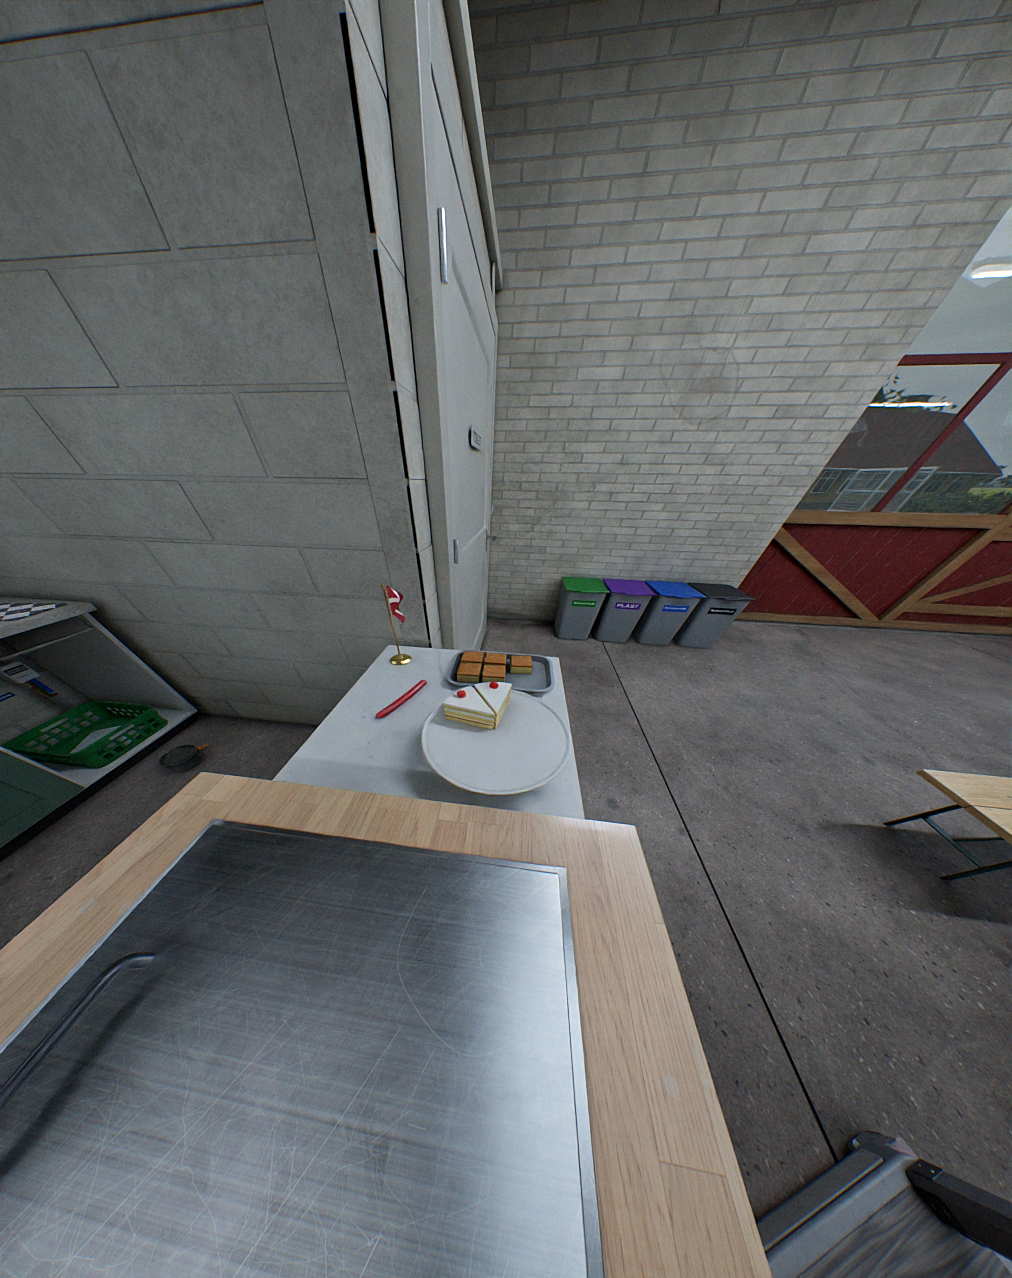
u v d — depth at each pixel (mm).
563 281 1372
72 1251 170
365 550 809
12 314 557
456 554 970
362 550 810
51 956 279
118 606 1086
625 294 1376
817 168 1117
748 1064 658
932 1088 635
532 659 931
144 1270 167
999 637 2561
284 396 593
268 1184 187
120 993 255
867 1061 664
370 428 613
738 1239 179
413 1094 215
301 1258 170
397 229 496
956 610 2496
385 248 471
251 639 1125
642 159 1147
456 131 568
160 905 308
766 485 1814
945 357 1591
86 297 530
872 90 1013
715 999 740
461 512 1080
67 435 696
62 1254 170
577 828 389
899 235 1191
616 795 1219
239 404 614
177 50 367
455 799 533
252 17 349
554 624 2632
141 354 576
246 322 527
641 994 264
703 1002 736
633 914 313
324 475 687
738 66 1012
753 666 2098
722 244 1254
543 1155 197
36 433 701
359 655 1112
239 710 1524
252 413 620
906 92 1009
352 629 1022
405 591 885
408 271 535
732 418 1624
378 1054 230
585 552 2236
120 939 285
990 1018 720
